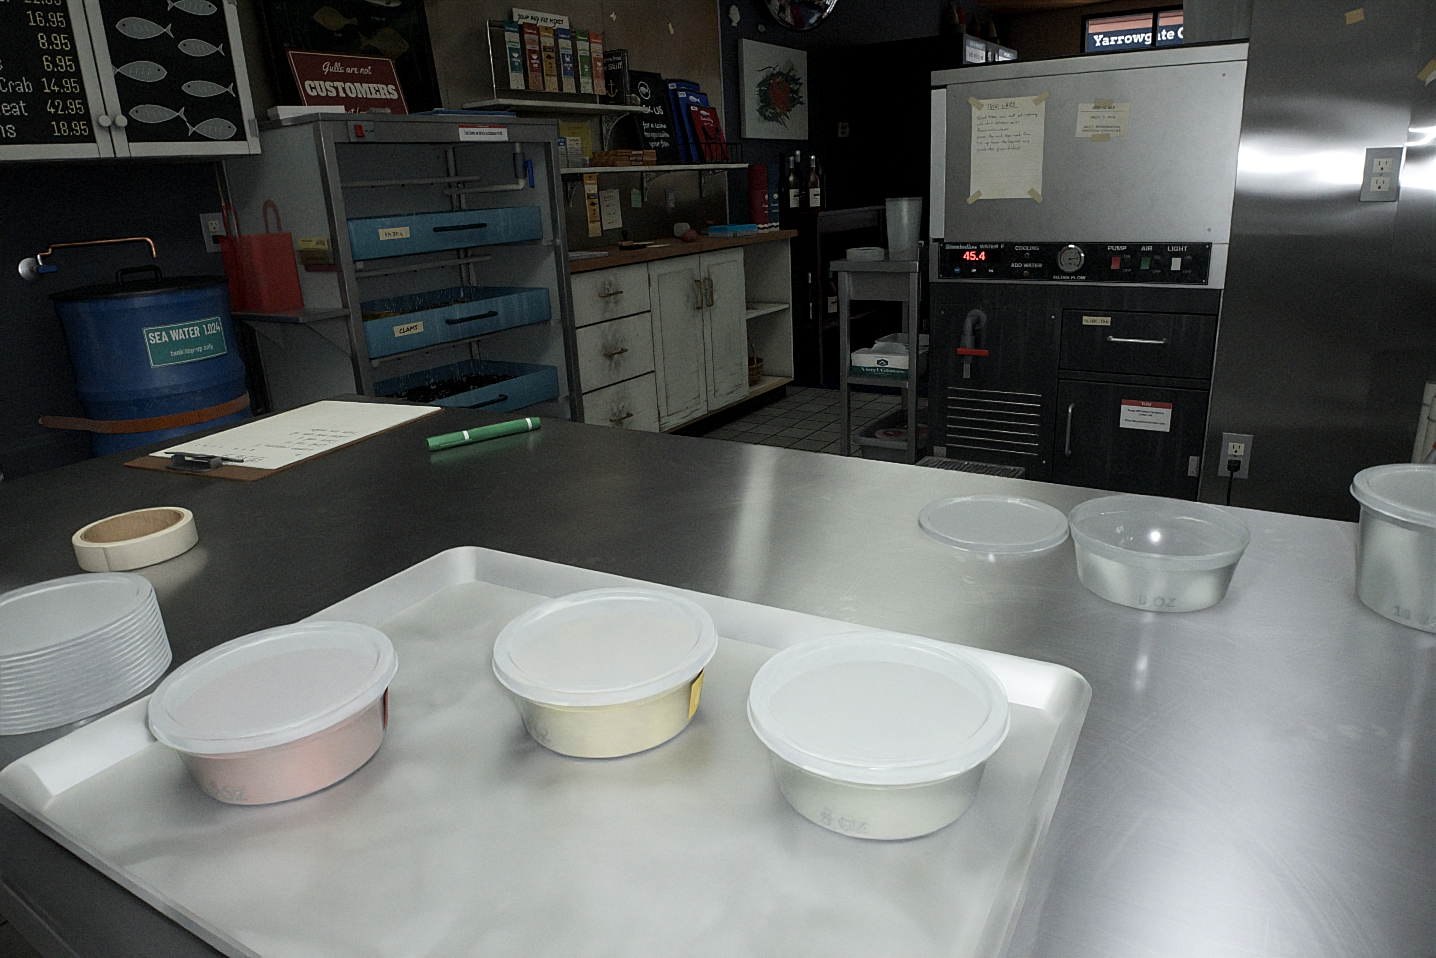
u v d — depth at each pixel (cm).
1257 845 37.6
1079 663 52.5
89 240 227.1
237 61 234.2
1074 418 259.1
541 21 359.1
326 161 235.7
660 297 381.1
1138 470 253.6
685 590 58.8
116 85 211.1
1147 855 37.5
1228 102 216.3
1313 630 54.5
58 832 38.0
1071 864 37.3
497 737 47.7
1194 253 229.7
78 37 202.2
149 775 45.6
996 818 39.8
